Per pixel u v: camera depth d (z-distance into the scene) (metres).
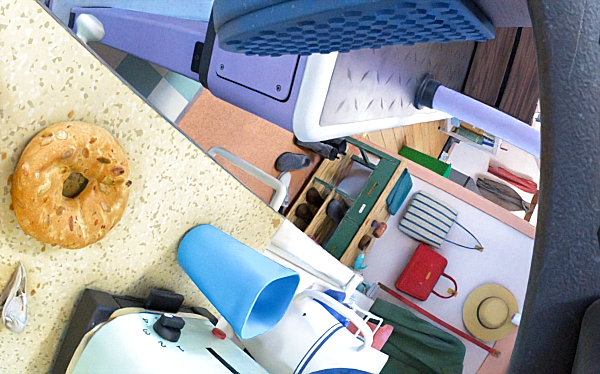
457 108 0.432
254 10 0.056
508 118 0.401
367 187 2.151
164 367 0.222
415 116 0.488
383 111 0.393
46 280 0.217
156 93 1.209
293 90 0.290
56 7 0.614
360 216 2.101
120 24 0.503
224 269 0.291
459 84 0.613
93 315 0.232
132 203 0.263
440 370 1.851
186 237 0.321
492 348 1.818
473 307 1.956
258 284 0.274
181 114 1.346
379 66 0.340
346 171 2.607
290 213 2.255
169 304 0.316
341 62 0.286
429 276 2.071
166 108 1.276
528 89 0.560
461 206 2.267
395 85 0.389
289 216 2.262
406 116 0.460
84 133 0.184
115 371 0.212
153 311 0.282
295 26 0.057
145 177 0.264
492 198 4.740
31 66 0.153
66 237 0.192
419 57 0.410
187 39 0.408
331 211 2.224
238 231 0.395
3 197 0.168
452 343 1.912
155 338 0.246
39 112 0.171
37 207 0.169
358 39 0.069
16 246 0.186
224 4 0.059
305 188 2.280
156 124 0.251
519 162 4.903
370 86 0.344
